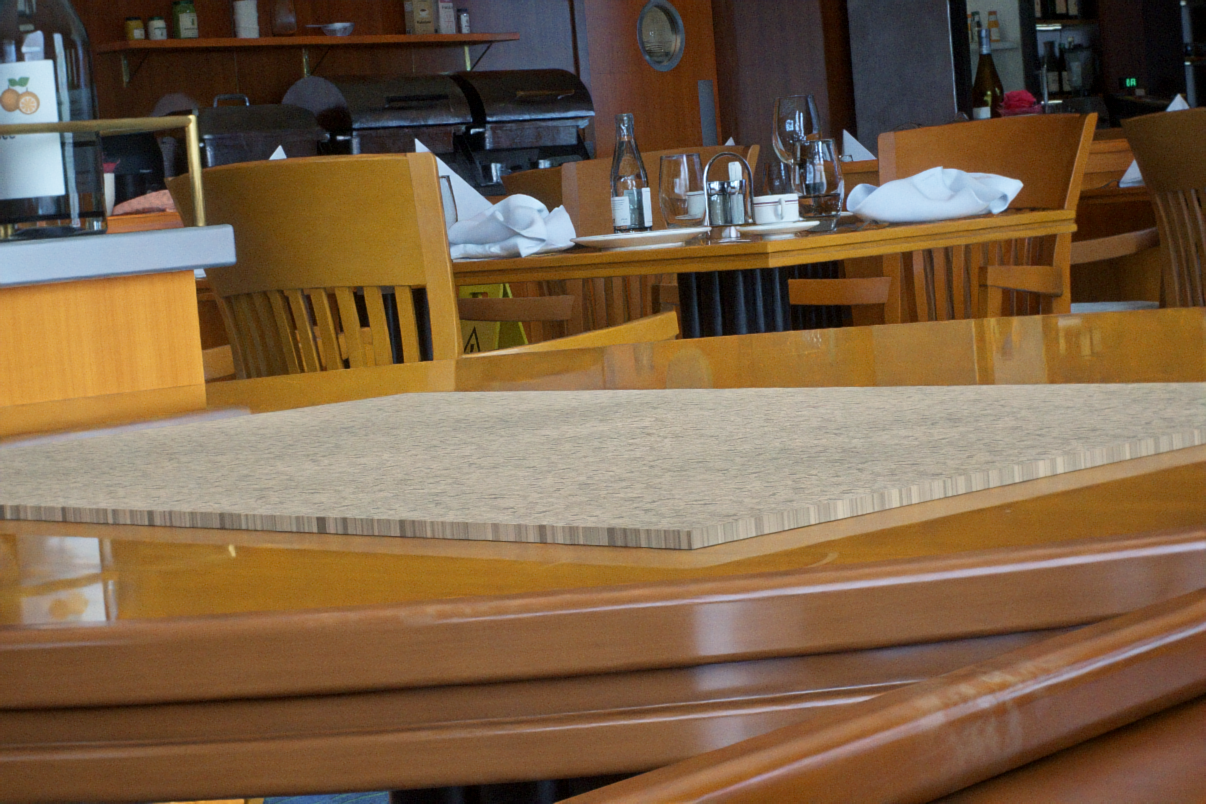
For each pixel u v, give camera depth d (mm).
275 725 566
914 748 305
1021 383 996
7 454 1006
